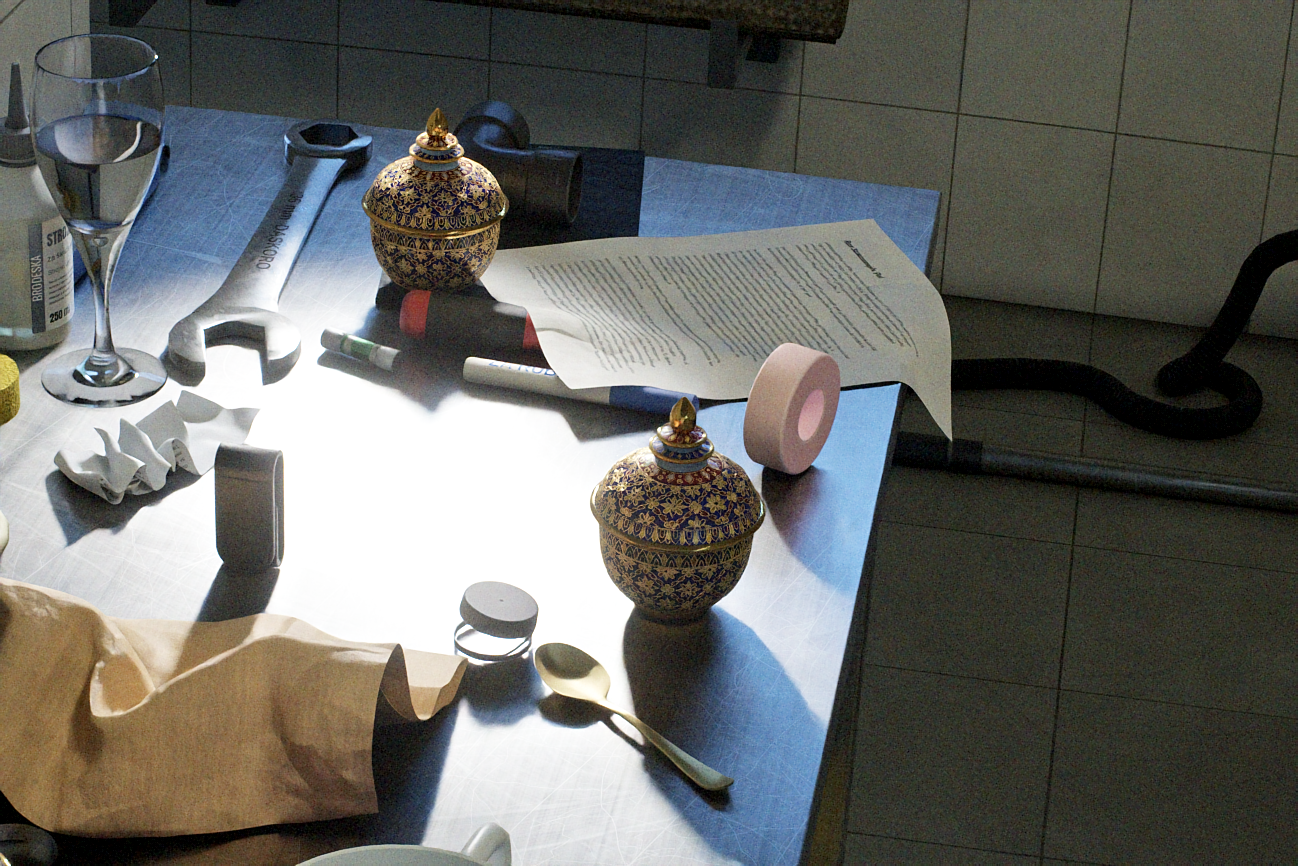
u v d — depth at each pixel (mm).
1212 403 3768
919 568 3387
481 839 1165
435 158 1850
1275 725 3145
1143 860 2929
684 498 1544
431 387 1799
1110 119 3842
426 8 3925
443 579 1614
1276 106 3795
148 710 1378
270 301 1865
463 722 1499
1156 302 3947
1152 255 3918
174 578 1600
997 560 3411
